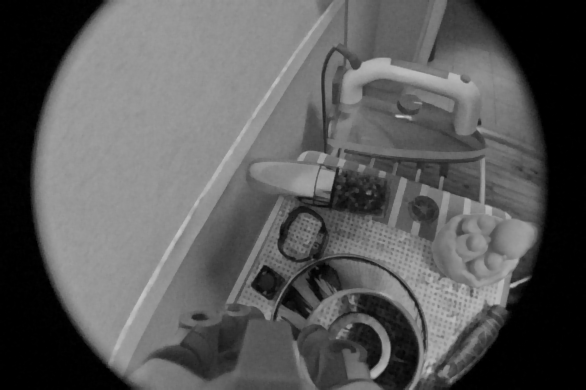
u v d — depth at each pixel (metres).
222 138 0.282
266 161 0.336
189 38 0.189
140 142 0.182
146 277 0.233
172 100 0.197
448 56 1.660
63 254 0.142
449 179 1.215
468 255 0.227
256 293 0.305
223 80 0.249
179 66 0.191
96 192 0.158
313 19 0.401
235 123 0.296
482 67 1.565
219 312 0.128
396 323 0.264
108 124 0.152
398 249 0.303
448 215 0.314
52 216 0.130
